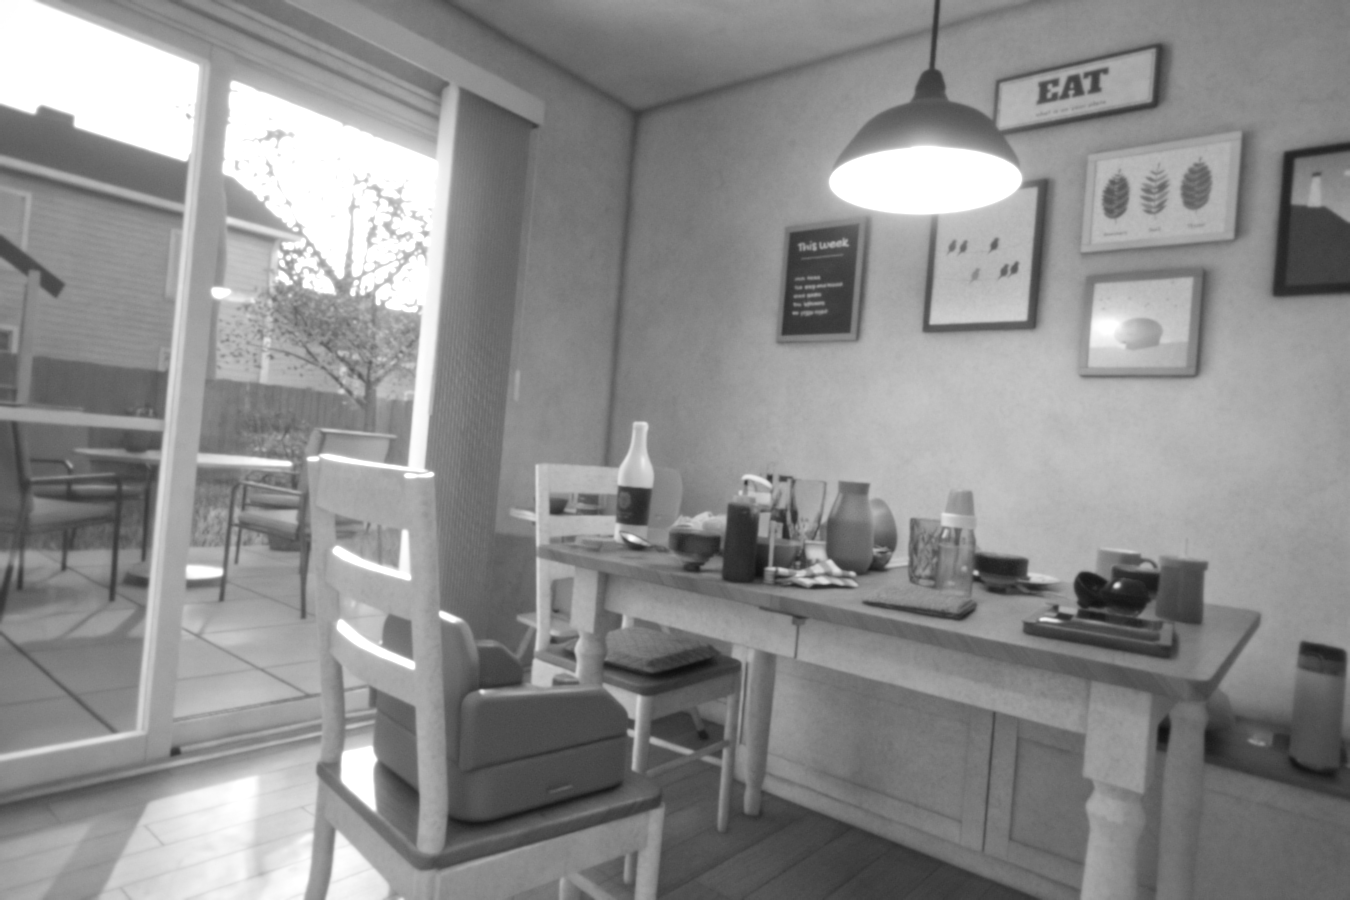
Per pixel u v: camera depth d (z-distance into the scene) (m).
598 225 3.333
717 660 2.105
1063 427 2.304
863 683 2.193
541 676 2.023
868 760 2.176
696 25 2.735
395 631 1.235
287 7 2.329
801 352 2.870
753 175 3.053
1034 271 2.362
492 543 2.859
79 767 2.066
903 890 1.894
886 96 2.723
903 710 2.123
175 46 2.136
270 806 2.038
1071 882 1.840
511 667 1.443
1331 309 1.940
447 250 2.656
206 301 2.230
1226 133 2.081
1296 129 2.005
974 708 2.002
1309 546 1.938
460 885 1.020
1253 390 2.027
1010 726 1.945
